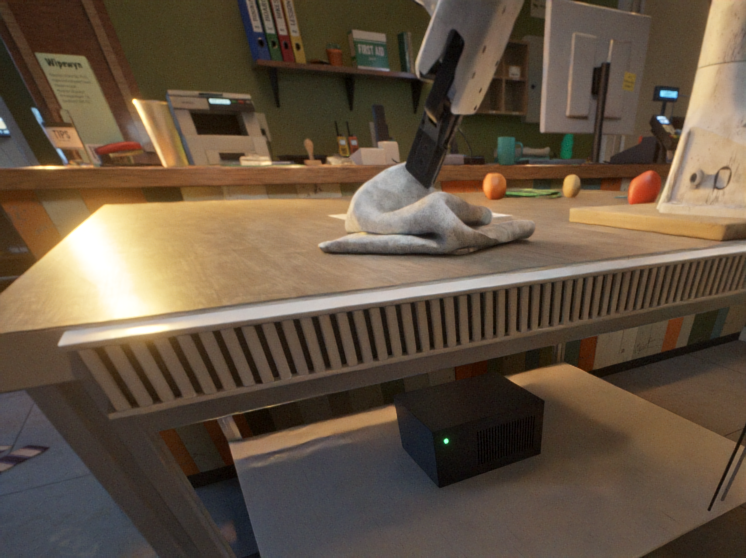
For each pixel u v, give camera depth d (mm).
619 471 1264
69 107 1263
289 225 646
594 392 1703
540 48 3074
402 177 459
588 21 1592
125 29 2174
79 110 1275
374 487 1206
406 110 2944
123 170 1055
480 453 1204
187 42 2298
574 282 377
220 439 1556
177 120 2223
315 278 342
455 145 1663
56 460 1773
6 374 243
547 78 1629
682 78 3274
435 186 1454
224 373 274
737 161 524
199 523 360
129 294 301
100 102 1285
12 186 983
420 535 1048
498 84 3031
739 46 488
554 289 369
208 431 1520
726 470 705
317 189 1295
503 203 999
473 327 348
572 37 1587
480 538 1039
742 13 473
